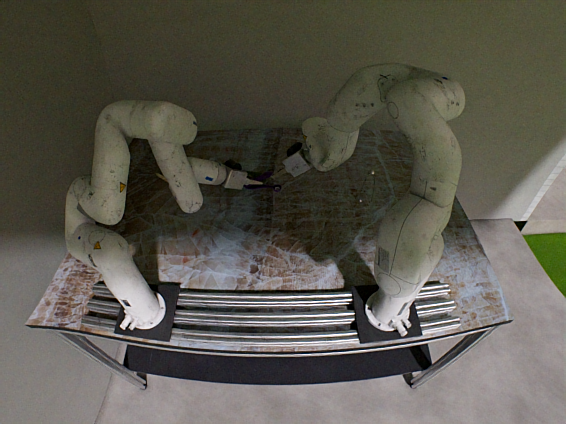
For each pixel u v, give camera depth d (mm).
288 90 1589
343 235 1021
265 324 769
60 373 1009
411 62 1453
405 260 467
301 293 822
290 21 1318
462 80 1499
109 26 1240
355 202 1143
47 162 1011
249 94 1599
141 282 657
